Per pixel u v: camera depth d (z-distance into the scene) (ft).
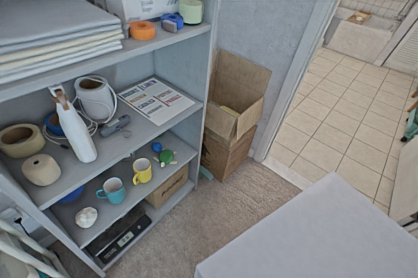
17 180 2.093
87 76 2.657
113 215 3.041
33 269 2.554
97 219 2.981
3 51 1.255
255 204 4.923
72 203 3.098
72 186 2.105
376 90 9.061
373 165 6.124
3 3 1.559
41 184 2.029
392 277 1.540
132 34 1.964
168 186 4.174
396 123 7.604
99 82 2.699
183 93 3.324
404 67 10.254
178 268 3.899
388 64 10.632
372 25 11.737
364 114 7.789
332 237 1.682
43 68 1.452
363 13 11.671
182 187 4.694
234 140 4.392
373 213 1.865
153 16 2.235
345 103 8.156
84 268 3.760
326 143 6.544
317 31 3.345
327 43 11.489
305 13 3.340
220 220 4.586
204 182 5.181
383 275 1.541
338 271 1.523
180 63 3.079
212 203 4.833
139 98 3.121
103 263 3.507
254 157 5.737
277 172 5.591
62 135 2.512
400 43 9.927
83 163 2.292
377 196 5.417
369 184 5.648
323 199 1.907
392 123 7.582
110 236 3.742
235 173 5.452
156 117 2.887
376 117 7.735
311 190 1.958
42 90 2.448
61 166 2.240
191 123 3.681
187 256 4.047
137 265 3.866
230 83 4.769
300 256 1.562
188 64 2.986
